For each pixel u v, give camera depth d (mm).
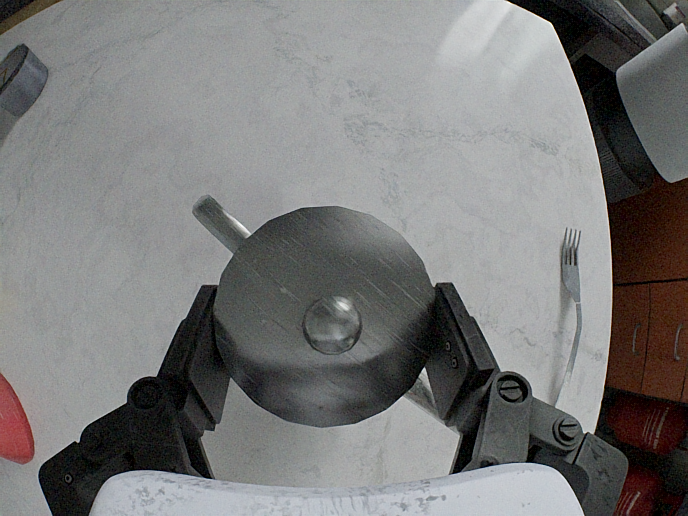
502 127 214
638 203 899
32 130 157
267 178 182
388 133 197
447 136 204
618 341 973
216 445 157
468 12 231
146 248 166
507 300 196
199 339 77
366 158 193
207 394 77
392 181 193
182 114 179
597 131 394
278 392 86
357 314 78
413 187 195
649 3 433
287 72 193
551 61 241
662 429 642
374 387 90
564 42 453
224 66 188
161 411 57
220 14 193
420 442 175
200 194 175
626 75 300
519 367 192
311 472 163
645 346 812
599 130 389
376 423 173
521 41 237
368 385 89
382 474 169
